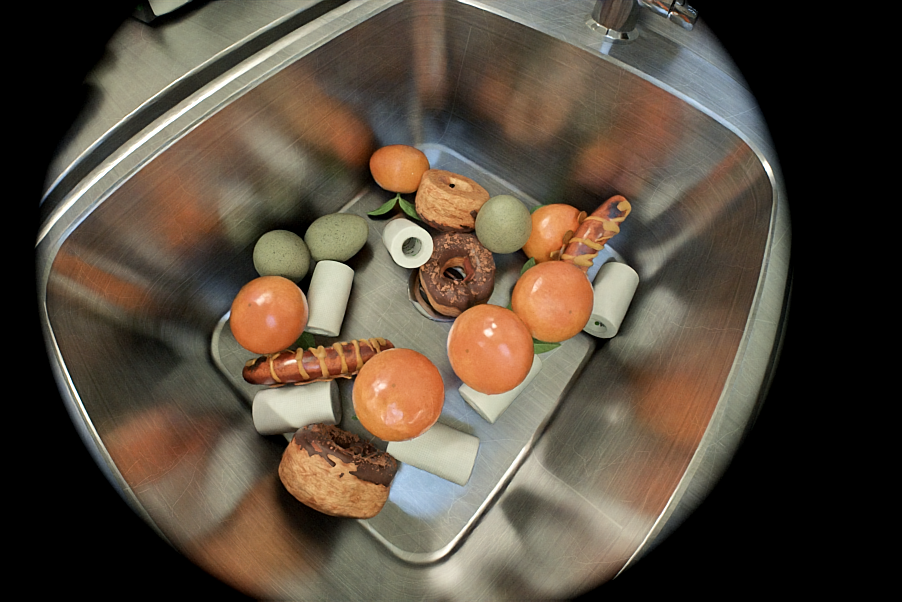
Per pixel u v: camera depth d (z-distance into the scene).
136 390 0.203
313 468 0.232
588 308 0.280
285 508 0.223
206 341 0.353
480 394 0.291
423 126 0.455
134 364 0.226
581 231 0.323
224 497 0.185
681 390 0.174
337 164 0.382
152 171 0.226
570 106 0.312
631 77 0.254
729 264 0.211
